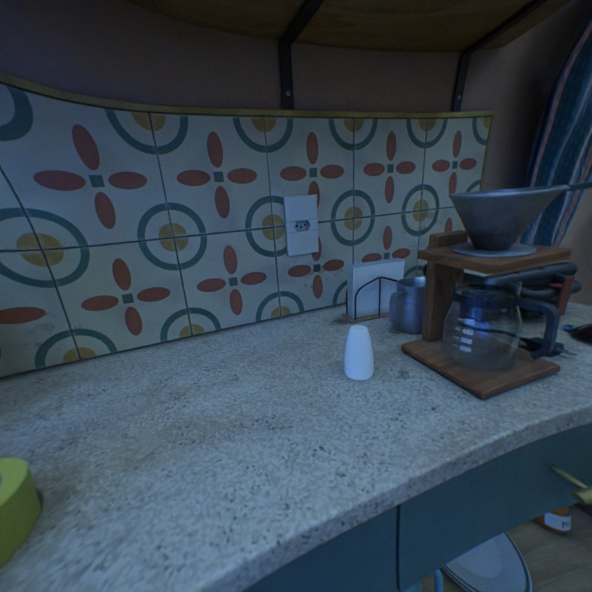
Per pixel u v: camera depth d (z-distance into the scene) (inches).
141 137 21.52
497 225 16.24
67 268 21.96
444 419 15.90
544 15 28.23
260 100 24.07
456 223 34.70
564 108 31.80
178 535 11.42
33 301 21.82
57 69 19.88
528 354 19.99
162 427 16.57
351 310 27.88
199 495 12.76
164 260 24.18
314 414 16.74
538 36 32.23
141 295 24.24
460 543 17.06
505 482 17.26
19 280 21.27
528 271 25.66
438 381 18.86
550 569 28.07
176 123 22.07
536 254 16.56
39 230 20.91
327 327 26.82
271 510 11.98
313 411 16.96
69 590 10.79
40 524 12.70
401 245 32.64
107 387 20.40
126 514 12.34
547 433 16.14
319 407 17.24
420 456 13.88
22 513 12.11
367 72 26.68
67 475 14.35
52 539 12.13
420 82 28.81
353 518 12.19
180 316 25.82
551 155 32.89
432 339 22.07
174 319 25.70
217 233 25.29
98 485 13.65
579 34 31.39
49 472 14.67
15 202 20.26
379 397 17.76
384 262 27.30
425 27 24.26
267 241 26.91
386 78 27.46
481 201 15.79
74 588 10.79
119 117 20.84
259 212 25.98
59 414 18.27
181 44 21.46
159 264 24.12
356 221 29.78
